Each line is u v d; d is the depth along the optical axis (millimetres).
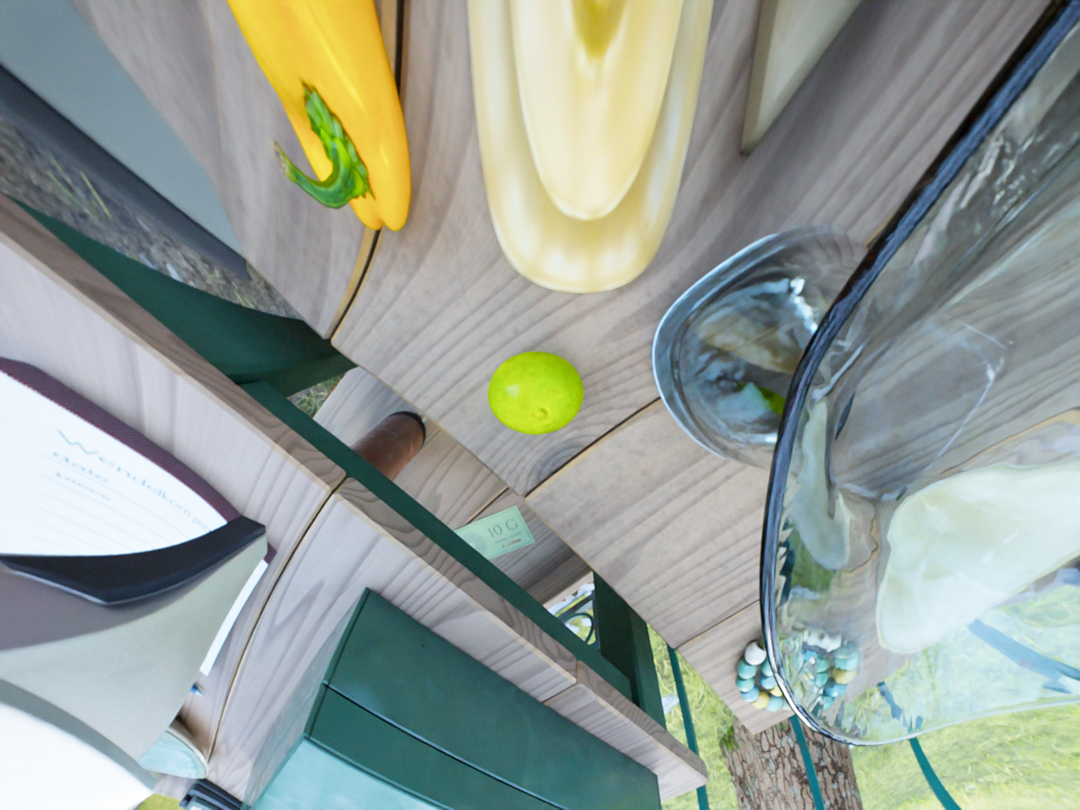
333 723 155
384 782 161
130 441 134
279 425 152
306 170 128
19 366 125
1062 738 2117
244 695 272
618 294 151
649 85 90
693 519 247
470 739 207
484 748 211
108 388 129
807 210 132
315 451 169
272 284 144
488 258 139
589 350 177
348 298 148
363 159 112
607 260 128
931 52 123
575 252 121
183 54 123
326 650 200
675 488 234
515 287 149
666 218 127
